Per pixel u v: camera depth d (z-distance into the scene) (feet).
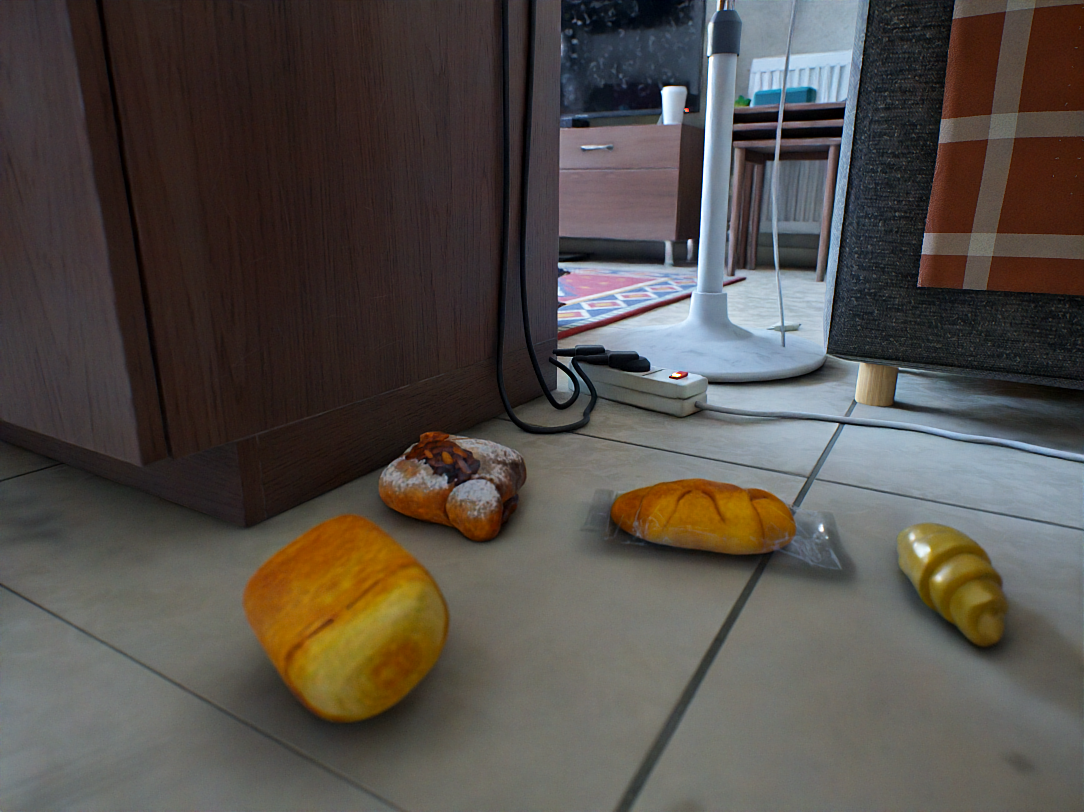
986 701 1.115
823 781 0.958
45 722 1.052
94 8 1.230
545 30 2.461
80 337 1.427
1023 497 1.897
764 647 1.246
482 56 2.178
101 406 1.451
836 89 7.739
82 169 1.280
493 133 2.286
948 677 1.171
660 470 2.065
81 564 1.507
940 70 2.229
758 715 1.080
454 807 0.912
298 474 1.783
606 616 1.335
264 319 1.625
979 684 1.155
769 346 3.335
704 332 3.406
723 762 0.989
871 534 1.676
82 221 1.321
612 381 2.746
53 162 1.323
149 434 1.431
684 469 2.074
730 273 7.493
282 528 1.680
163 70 1.344
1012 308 2.284
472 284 2.308
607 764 0.984
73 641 1.244
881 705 1.104
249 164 1.533
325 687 0.939
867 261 2.473
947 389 2.999
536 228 2.603
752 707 1.097
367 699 0.965
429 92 1.995
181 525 1.691
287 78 1.584
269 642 1.004
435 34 1.981
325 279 1.766
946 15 2.188
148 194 1.354
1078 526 1.728
